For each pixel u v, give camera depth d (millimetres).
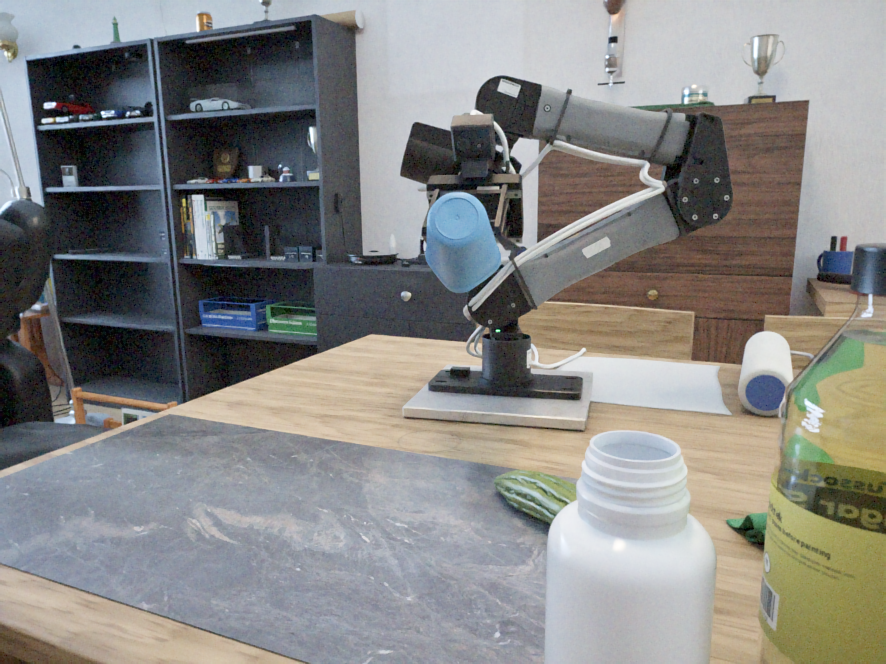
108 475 610
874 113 2024
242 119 2806
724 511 530
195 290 3027
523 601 412
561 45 2358
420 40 2566
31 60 3072
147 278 3365
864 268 259
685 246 1943
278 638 379
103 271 3484
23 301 2397
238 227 2950
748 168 1839
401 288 2347
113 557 468
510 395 796
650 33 2235
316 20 2427
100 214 3416
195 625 392
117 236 3395
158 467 627
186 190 2935
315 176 2672
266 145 2924
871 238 2087
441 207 552
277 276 3031
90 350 3480
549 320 1306
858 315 1646
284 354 3098
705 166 735
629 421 747
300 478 599
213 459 645
